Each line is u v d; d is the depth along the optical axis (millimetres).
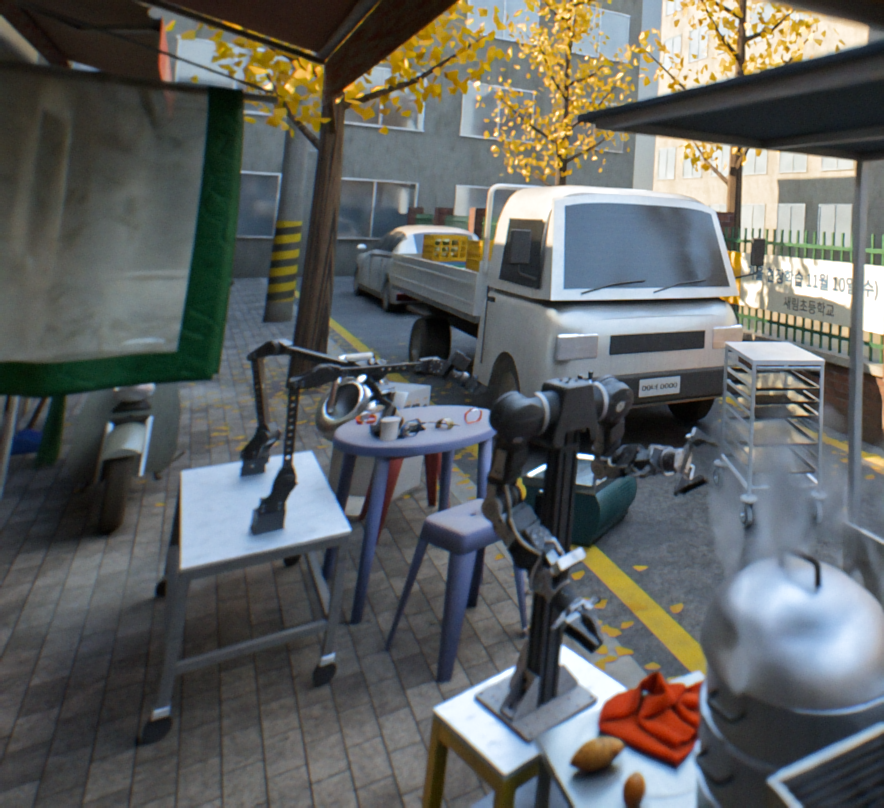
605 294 5356
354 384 4643
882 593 1699
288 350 3570
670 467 2036
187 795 2413
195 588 3596
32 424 5759
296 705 2784
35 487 4874
